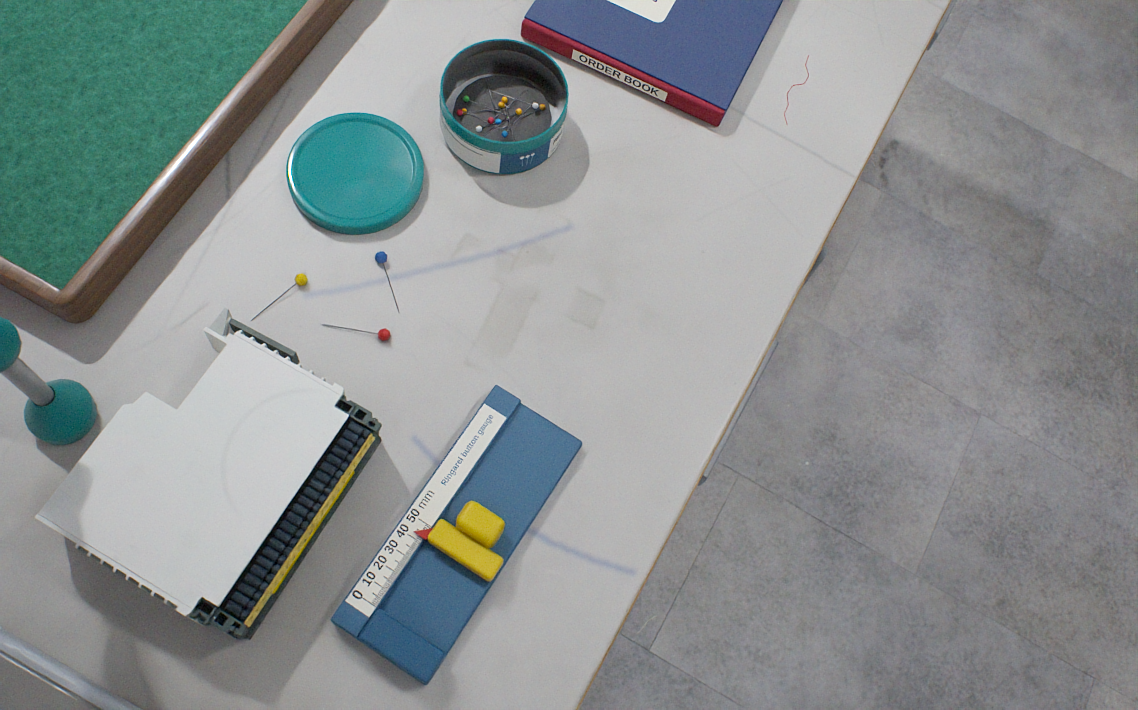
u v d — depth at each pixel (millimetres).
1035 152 1830
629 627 1414
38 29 624
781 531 1494
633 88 666
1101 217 1790
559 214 622
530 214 620
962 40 1916
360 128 620
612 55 655
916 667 1438
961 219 1752
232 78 625
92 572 509
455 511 535
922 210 1749
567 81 663
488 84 642
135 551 477
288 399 515
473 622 521
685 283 614
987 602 1487
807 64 692
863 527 1511
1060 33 1954
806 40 700
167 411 505
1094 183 1818
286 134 622
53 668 463
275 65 610
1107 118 1883
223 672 498
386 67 650
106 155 594
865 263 1693
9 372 463
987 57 1906
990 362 1647
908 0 727
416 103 642
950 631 1464
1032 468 1581
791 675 1413
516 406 558
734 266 622
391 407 562
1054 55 1929
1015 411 1617
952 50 1903
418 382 569
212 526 485
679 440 574
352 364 569
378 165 611
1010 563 1515
